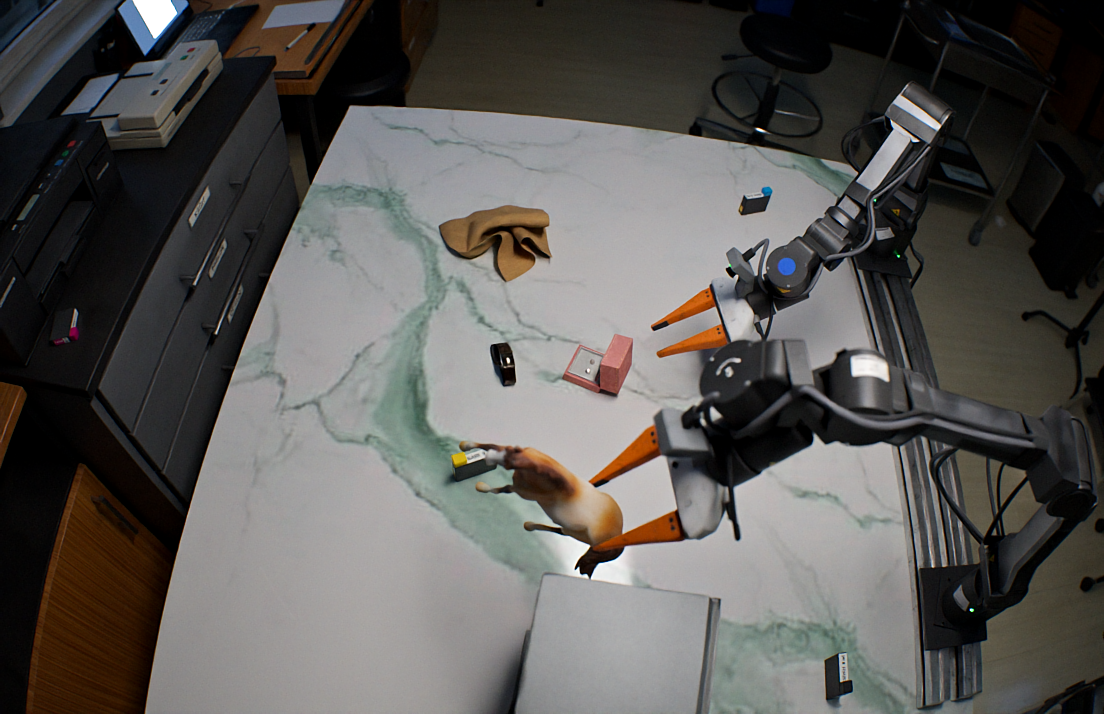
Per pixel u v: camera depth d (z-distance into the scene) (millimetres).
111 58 1409
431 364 1035
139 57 1514
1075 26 2860
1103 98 2981
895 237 1131
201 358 1251
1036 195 2401
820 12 3149
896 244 1149
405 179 1284
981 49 1773
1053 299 2273
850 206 874
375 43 2010
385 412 980
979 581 711
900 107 835
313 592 811
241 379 994
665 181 1327
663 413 525
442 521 887
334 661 759
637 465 648
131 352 965
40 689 785
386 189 1264
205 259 1136
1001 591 642
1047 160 2248
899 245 1163
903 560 872
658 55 3006
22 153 880
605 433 983
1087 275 2357
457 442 959
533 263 1162
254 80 1306
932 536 853
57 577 920
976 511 1683
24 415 890
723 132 2655
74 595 971
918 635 787
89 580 1033
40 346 867
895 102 841
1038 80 1746
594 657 526
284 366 1014
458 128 1390
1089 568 1533
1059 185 2231
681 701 503
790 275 843
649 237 1227
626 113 2675
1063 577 1526
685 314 991
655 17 3271
